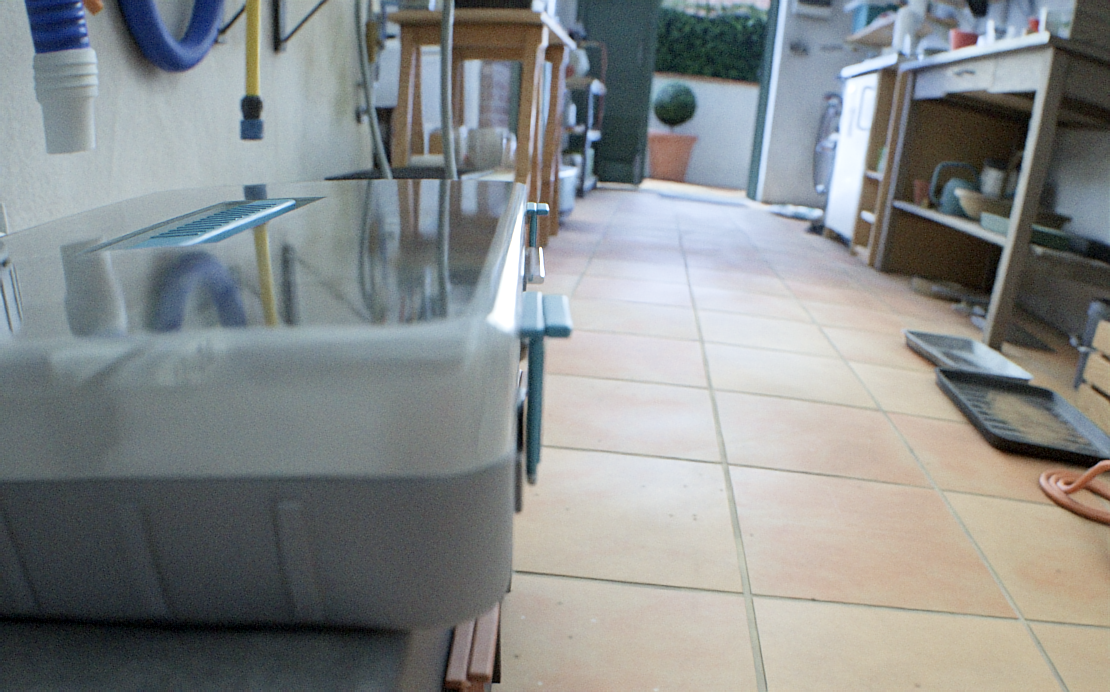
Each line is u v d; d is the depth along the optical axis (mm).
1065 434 1311
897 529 912
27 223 732
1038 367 1783
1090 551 912
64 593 177
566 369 1337
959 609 768
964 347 1795
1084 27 1358
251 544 175
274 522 173
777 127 4851
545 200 2440
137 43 822
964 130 2567
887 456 1116
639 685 633
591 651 667
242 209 375
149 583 176
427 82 3408
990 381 1506
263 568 179
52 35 445
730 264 2528
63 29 448
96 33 749
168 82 940
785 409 1250
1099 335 1334
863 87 2816
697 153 6700
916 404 1359
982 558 871
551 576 766
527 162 1924
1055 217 1999
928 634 724
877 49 4249
